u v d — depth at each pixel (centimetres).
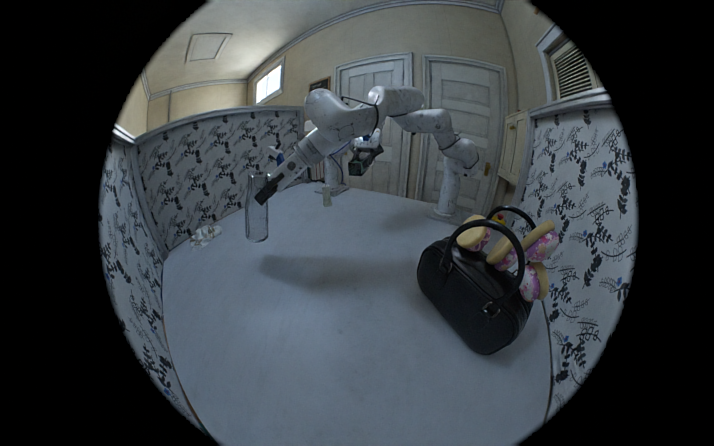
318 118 22.9
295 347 22.7
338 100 22.8
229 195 72.0
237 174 73.9
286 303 32.3
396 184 181.3
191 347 10.5
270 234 58.5
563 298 14.3
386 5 58.9
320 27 101.1
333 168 95.5
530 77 37.3
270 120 82.0
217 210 65.8
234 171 71.2
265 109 71.1
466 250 26.9
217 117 47.1
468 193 145.5
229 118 54.8
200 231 49.7
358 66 127.9
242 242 52.0
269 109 73.7
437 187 160.2
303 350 22.5
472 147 45.8
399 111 33.1
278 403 10.4
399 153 162.8
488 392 10.0
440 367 19.0
